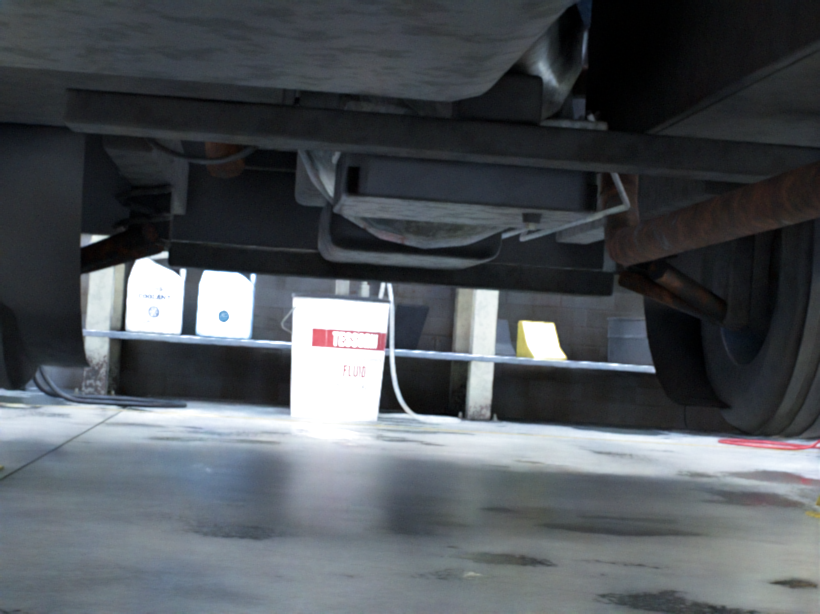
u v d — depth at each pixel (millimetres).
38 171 2665
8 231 2692
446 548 1868
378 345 4948
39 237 2699
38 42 1053
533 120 1915
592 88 2570
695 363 3407
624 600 1549
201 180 3882
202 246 3175
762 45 1700
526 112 1914
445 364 6007
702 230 2037
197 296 5921
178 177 3383
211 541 1792
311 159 2636
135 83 2059
